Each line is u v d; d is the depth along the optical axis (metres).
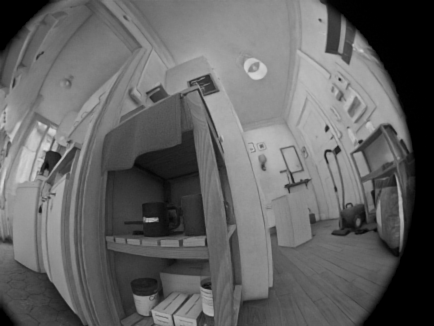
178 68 1.260
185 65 1.227
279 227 1.297
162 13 0.673
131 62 0.637
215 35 1.024
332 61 0.441
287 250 1.001
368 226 0.366
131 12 0.549
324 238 0.825
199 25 0.883
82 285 0.222
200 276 0.379
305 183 2.104
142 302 0.283
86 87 1.439
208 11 0.669
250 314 0.326
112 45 0.950
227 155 0.714
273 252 1.096
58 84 1.107
